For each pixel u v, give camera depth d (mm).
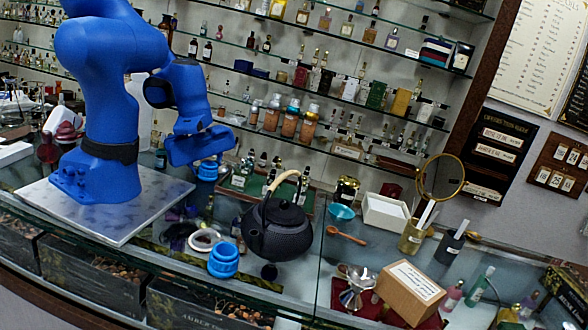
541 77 1583
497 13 1318
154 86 755
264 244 589
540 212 1876
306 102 1851
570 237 1902
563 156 1700
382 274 613
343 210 889
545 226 1904
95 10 559
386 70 1721
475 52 1475
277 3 1498
